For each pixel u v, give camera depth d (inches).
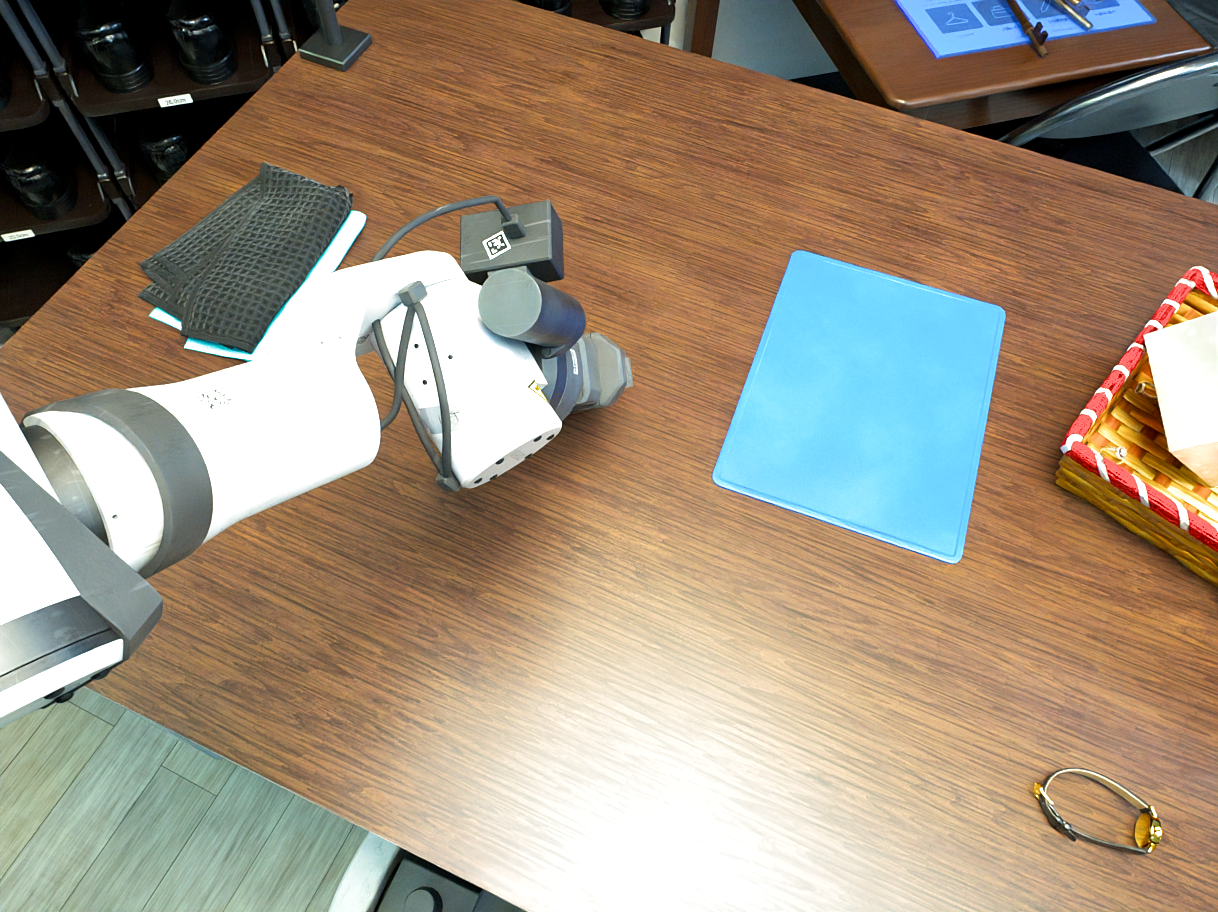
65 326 30.91
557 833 22.84
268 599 25.93
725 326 31.51
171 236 33.17
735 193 34.95
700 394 29.98
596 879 22.31
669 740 24.10
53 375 29.84
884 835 22.98
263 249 31.28
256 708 24.31
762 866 22.55
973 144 36.72
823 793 23.48
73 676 10.44
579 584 26.37
